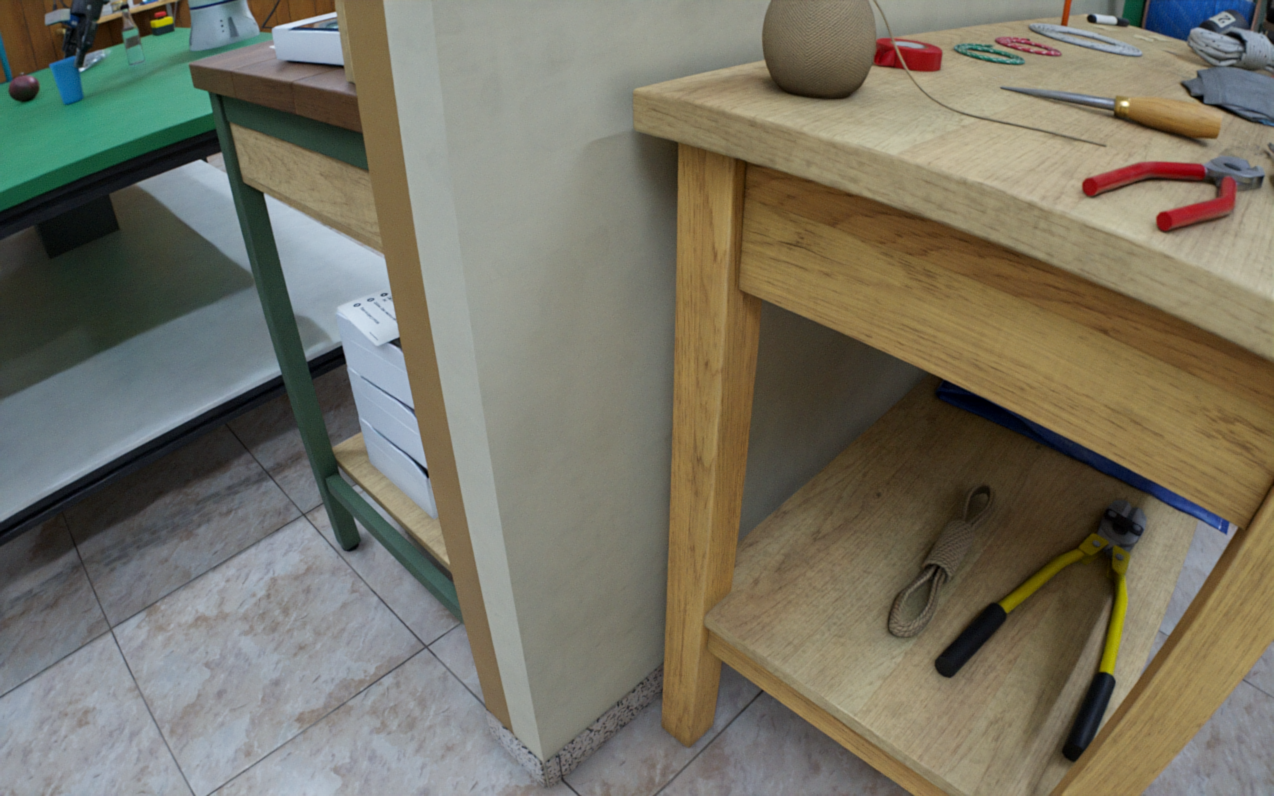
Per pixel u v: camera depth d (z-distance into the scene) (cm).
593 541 81.8
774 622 85.8
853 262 53.2
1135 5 139.6
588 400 70.9
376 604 127.5
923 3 83.3
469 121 48.6
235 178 92.7
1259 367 34.8
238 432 166.3
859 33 48.2
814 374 103.5
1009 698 75.6
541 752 95.1
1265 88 63.4
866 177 44.4
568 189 57.7
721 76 57.5
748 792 99.8
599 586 86.8
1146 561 89.3
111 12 296.0
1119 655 78.4
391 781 101.8
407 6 44.3
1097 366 42.8
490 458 64.8
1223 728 98.5
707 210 58.9
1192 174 41.5
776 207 55.8
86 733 104.7
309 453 123.3
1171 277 33.3
